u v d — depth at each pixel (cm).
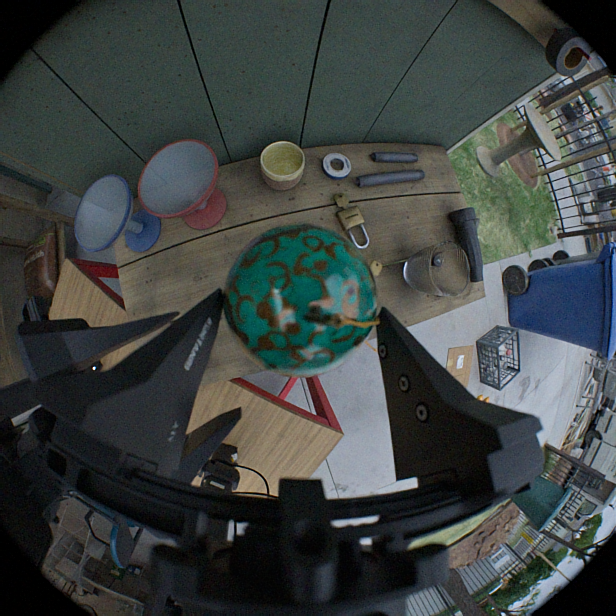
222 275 34.2
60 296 36.3
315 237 8.2
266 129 27.3
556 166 107.1
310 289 7.4
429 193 38.5
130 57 7.6
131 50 6.9
